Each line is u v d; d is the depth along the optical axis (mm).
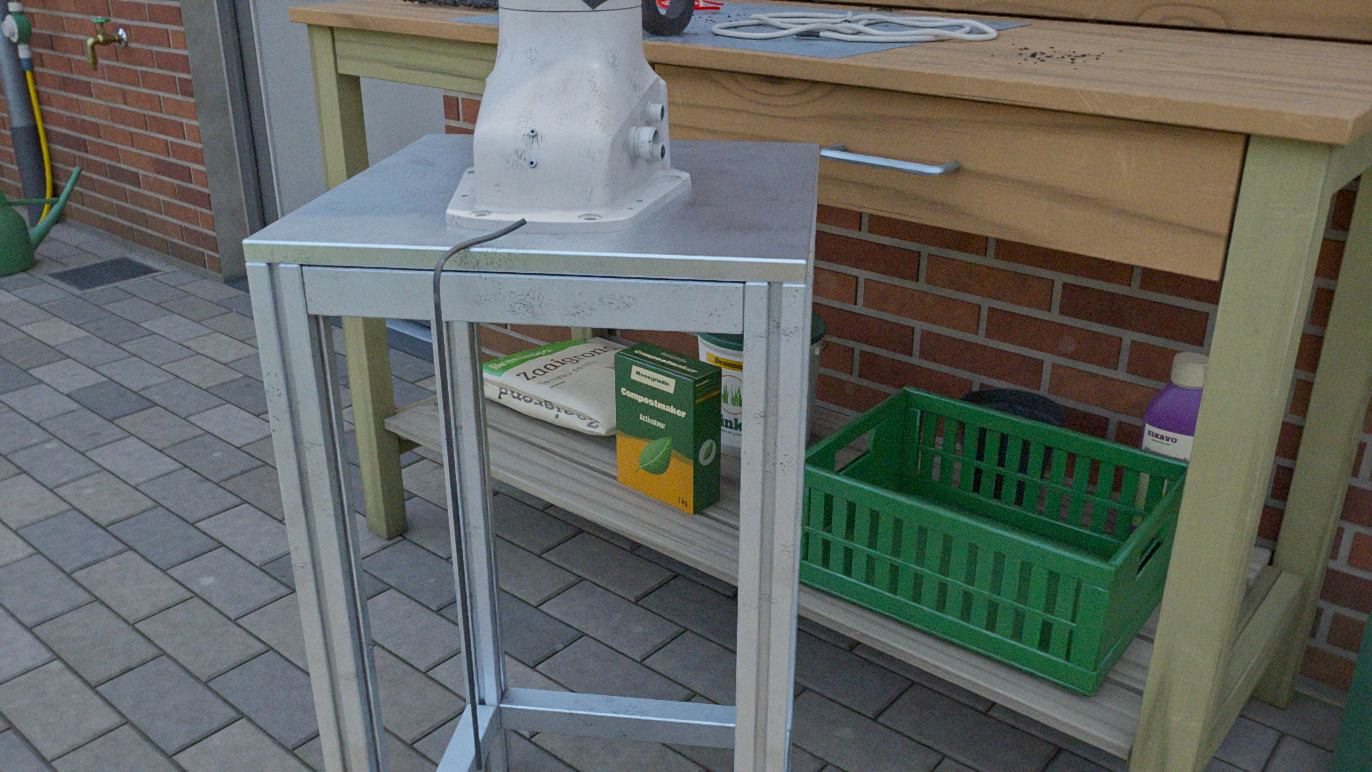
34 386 2622
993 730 1542
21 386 2623
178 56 3110
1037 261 1685
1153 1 1434
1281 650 1553
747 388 791
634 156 865
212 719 1560
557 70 843
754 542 838
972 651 1326
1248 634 1384
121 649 1705
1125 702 1240
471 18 1496
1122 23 1504
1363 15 1292
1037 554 1221
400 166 1012
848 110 1148
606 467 1752
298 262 797
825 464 1458
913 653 1325
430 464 2264
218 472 2231
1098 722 1210
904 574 1342
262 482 2194
